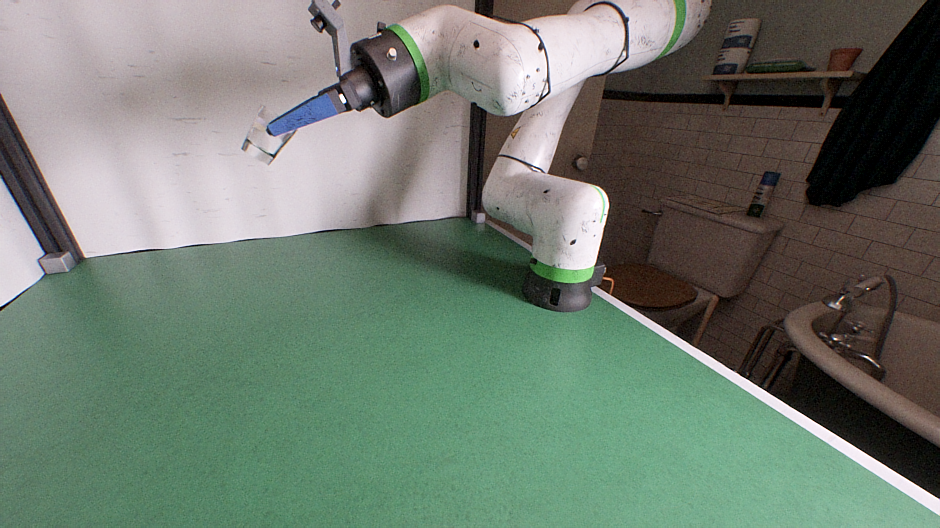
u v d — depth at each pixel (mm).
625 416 475
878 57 1161
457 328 640
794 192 1412
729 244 1479
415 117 1040
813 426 477
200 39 761
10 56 653
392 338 605
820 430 471
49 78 688
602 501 371
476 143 1106
